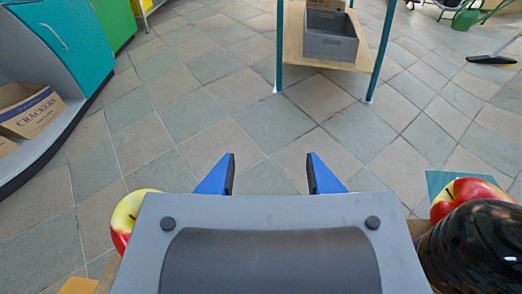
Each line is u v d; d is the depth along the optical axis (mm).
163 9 2557
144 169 1174
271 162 1203
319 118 1377
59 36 1126
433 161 1179
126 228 173
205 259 55
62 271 833
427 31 2271
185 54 1818
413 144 1257
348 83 1572
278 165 1192
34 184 1094
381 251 75
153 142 1282
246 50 1816
